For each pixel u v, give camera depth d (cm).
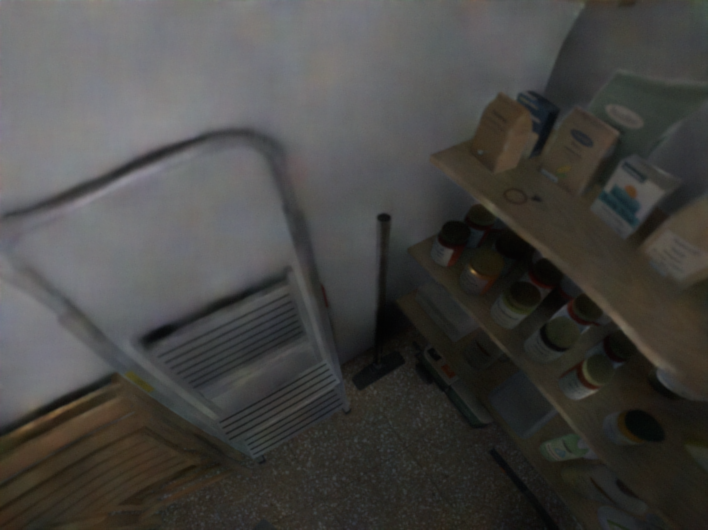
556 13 61.8
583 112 60.0
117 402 70.8
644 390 80.8
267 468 139.2
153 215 51.5
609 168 67.5
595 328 91.6
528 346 85.5
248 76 43.4
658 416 77.3
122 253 53.3
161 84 37.7
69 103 33.7
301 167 60.2
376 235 88.0
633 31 61.1
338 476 138.2
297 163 59.0
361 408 154.3
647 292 56.8
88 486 83.7
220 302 77.2
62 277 49.0
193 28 34.6
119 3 30.7
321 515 128.7
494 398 115.0
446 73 60.9
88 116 35.4
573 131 62.2
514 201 68.7
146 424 85.8
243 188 57.0
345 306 116.0
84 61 32.0
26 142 34.5
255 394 133.9
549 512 127.9
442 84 62.6
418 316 132.6
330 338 96.7
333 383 111.8
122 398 69.8
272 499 131.8
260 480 136.2
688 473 71.8
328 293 102.1
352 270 99.2
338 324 124.9
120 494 95.0
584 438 75.2
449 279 100.2
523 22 59.1
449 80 62.7
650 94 56.6
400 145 69.6
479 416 135.4
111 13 30.9
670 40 58.9
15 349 54.1
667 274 57.3
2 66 31.0
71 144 36.5
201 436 107.2
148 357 72.9
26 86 31.9
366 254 96.4
